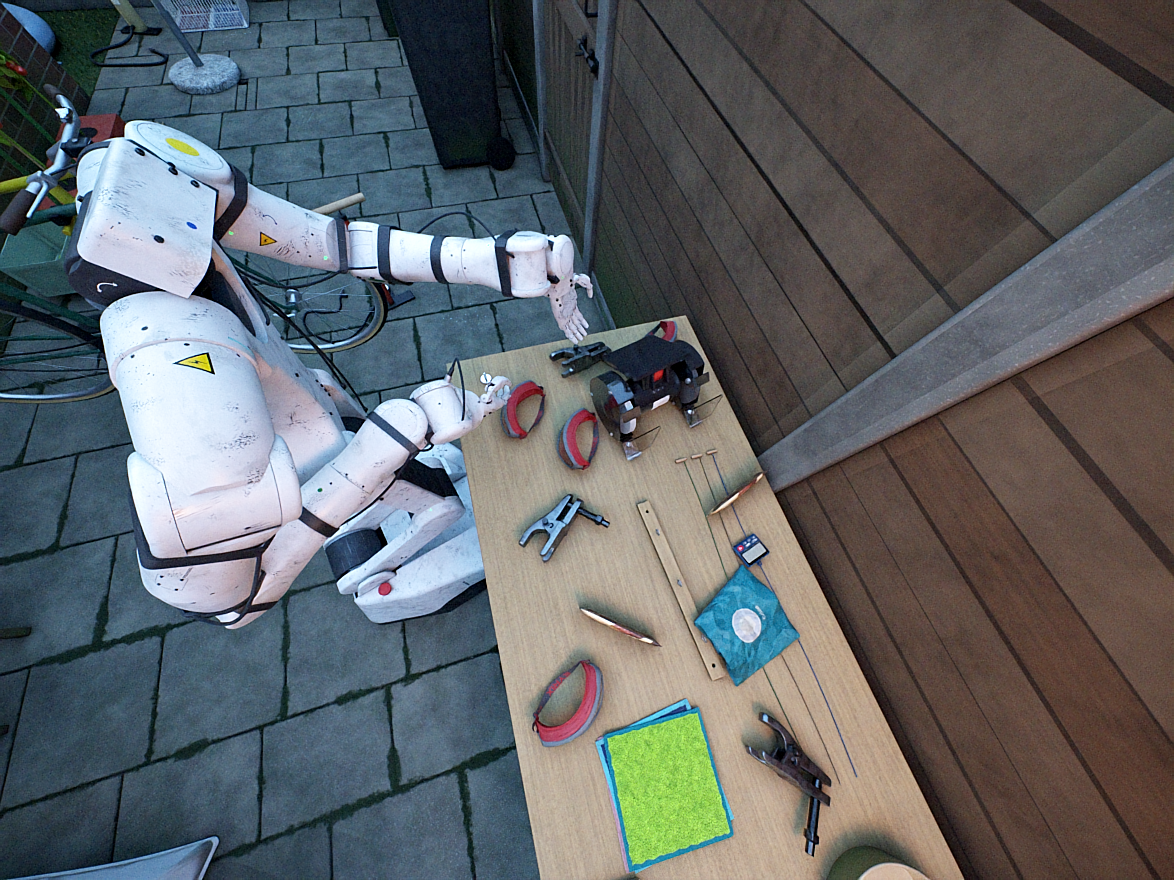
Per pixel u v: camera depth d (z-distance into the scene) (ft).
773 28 2.252
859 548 2.575
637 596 2.795
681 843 2.244
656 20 3.334
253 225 1.809
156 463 0.988
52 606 4.917
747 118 2.610
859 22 1.806
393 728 4.617
